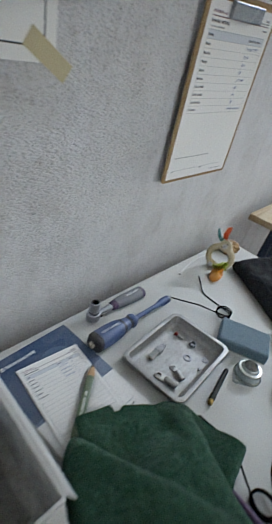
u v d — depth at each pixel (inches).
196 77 25.31
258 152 40.65
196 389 24.02
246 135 36.48
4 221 20.58
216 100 28.32
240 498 18.72
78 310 30.80
